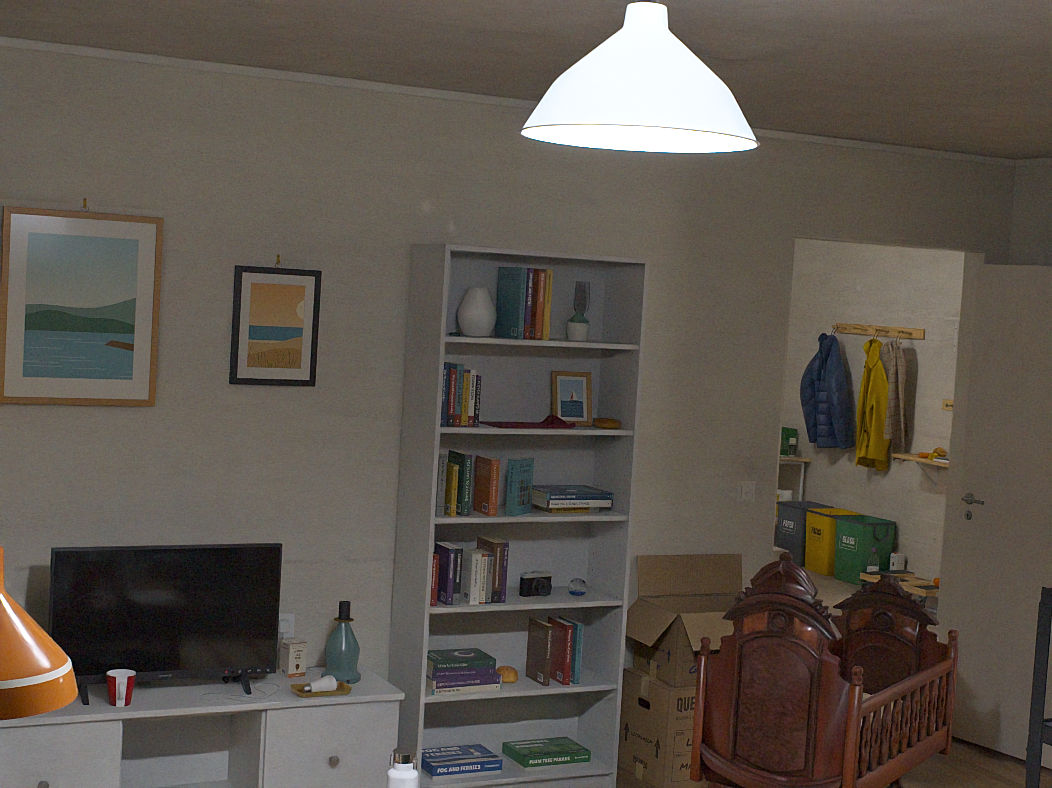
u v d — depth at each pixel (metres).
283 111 5.245
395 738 5.180
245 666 5.096
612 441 5.739
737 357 6.152
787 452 11.305
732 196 6.078
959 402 6.791
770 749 4.806
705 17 3.784
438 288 5.254
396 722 5.176
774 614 4.785
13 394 4.914
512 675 5.570
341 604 5.254
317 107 5.297
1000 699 6.475
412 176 5.472
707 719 4.931
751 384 6.193
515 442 5.704
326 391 5.396
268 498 5.334
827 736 4.707
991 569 6.520
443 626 5.635
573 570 5.859
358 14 4.037
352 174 5.373
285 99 5.244
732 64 4.504
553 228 5.739
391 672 5.544
